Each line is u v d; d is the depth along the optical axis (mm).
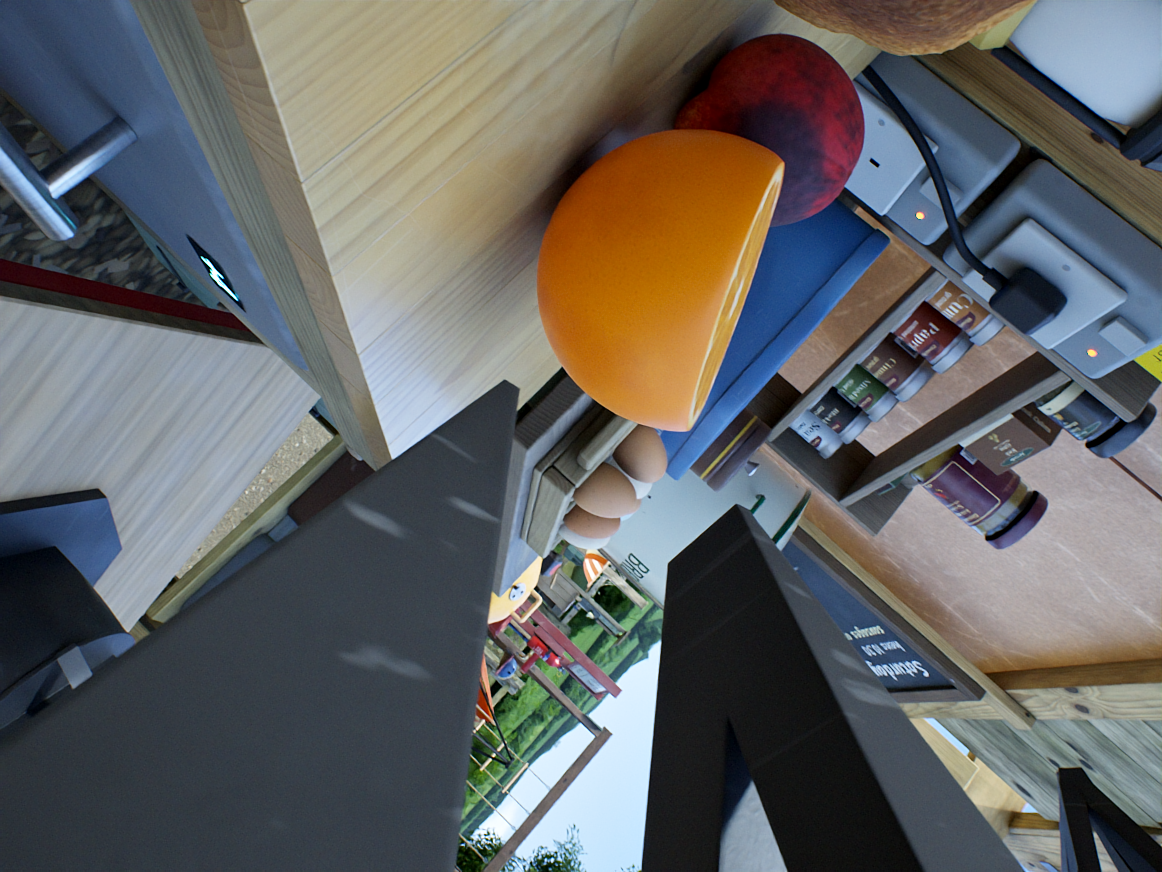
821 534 1532
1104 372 656
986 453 918
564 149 276
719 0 290
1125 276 585
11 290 402
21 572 521
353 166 188
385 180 203
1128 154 527
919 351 871
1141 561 1083
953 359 847
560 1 208
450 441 59
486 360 375
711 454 997
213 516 750
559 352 289
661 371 263
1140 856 368
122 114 294
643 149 270
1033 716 1474
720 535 80
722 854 66
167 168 306
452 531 51
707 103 318
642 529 1203
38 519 522
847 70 553
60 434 496
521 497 766
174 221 377
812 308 717
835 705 62
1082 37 499
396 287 250
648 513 1194
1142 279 583
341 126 175
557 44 222
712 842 67
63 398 475
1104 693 1260
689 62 310
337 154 181
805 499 1220
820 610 72
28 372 438
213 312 592
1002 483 966
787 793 63
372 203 206
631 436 722
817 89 309
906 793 58
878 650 1655
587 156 296
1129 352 616
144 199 392
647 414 283
